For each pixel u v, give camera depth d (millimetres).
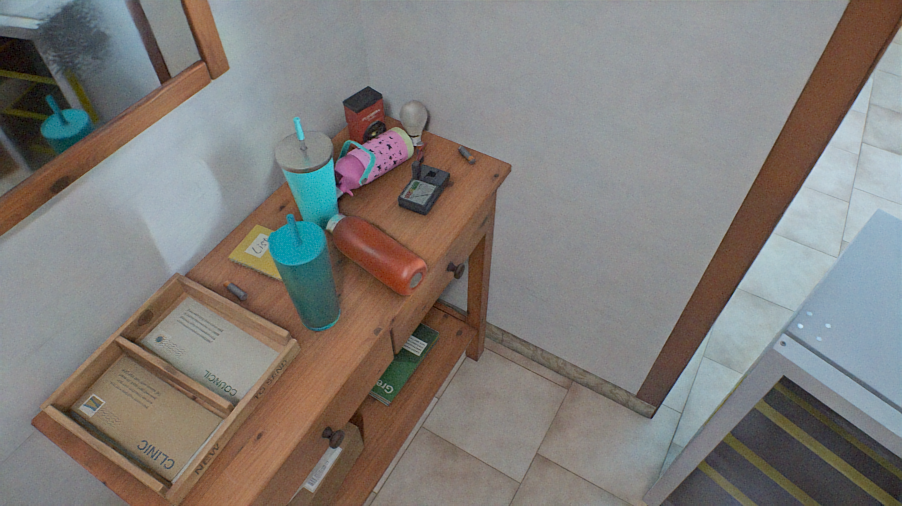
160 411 894
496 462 1677
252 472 853
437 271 1149
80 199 850
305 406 918
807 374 916
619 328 1545
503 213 1472
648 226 1249
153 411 894
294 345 952
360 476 1456
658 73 999
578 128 1169
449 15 1144
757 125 968
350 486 1440
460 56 1200
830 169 2444
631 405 1757
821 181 2399
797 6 816
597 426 1744
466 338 1705
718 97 971
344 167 1145
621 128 1116
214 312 1018
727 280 1226
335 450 1360
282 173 1244
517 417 1763
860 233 1096
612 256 1371
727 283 1232
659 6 920
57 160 775
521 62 1132
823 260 2138
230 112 1044
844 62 826
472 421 1755
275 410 913
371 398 1588
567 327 1669
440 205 1189
